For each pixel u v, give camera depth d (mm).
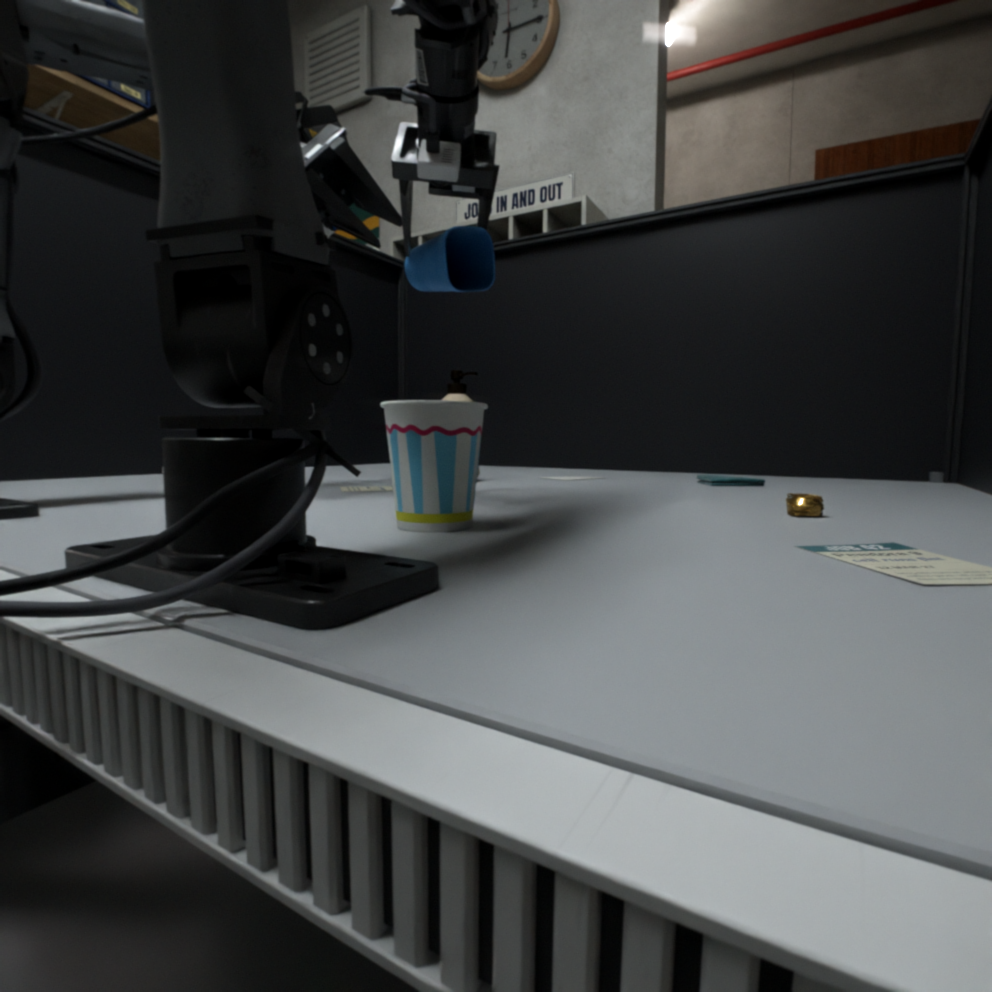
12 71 461
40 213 848
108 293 937
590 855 94
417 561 260
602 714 137
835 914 82
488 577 274
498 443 1444
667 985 88
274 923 673
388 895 122
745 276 1120
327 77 1967
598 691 150
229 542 240
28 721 213
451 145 507
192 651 183
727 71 2523
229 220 233
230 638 191
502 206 1698
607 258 1262
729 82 2602
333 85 1956
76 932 652
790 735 127
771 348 1106
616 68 1504
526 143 1649
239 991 586
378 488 754
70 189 880
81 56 515
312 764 126
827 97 2427
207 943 643
